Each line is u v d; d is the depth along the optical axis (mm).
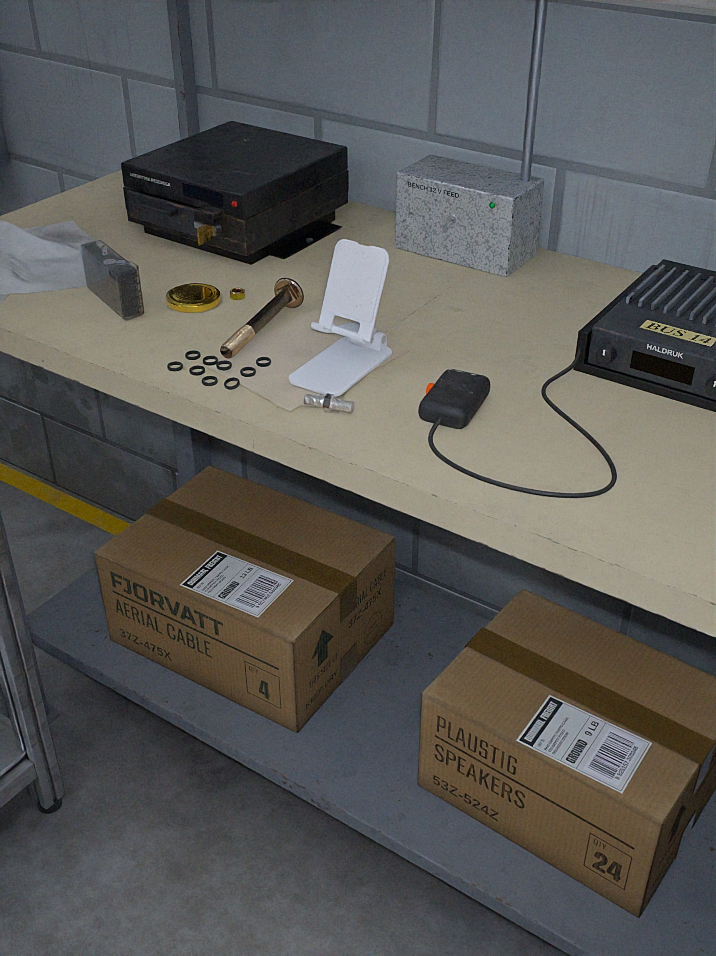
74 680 2049
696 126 1309
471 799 1531
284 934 1620
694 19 1254
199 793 1832
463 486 1030
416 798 1581
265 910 1652
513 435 1105
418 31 1458
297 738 1674
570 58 1357
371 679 1778
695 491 1024
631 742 1412
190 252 1491
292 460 1111
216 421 1152
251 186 1402
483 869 1484
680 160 1340
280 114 1659
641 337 1156
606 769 1375
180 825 1779
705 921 1422
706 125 1302
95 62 1831
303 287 1399
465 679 1507
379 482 1053
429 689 1490
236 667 1680
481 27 1404
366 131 1582
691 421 1128
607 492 1022
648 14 1280
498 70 1419
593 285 1405
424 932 1623
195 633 1695
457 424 1104
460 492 1022
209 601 1640
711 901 1446
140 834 1765
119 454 2362
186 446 2080
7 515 2479
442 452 1079
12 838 1760
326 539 1766
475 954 1595
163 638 1755
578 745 1407
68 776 1862
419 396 1170
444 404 1107
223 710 1721
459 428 1109
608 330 1172
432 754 1539
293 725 1674
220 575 1688
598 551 949
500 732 1427
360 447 1086
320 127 1629
